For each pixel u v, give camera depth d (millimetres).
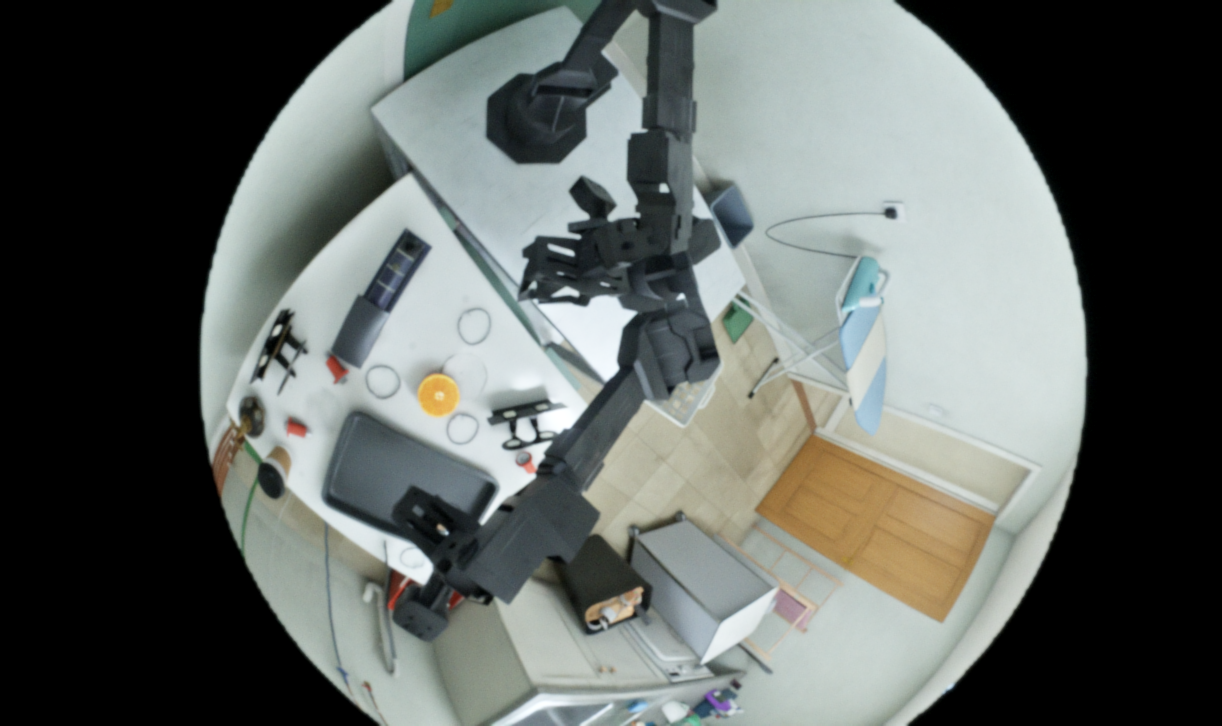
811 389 2880
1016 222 551
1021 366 853
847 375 1300
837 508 2467
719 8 727
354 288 407
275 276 540
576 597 1462
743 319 2136
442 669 1011
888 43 467
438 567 225
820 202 1231
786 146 1122
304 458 394
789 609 2063
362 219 385
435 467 545
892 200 962
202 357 179
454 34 384
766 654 1740
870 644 1678
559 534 249
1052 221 343
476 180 527
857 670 1572
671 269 654
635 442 1909
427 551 267
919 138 686
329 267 372
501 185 554
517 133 520
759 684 1926
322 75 148
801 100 902
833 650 1827
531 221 606
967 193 677
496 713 764
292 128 196
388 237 419
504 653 977
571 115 507
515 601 1307
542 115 481
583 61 370
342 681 398
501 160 539
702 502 2408
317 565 910
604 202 369
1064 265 375
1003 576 1080
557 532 248
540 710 1054
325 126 302
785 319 2082
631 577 1583
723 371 2155
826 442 2941
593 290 389
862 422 1558
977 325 987
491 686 874
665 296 718
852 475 2581
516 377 599
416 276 462
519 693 817
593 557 1711
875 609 1867
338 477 437
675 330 387
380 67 292
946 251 915
